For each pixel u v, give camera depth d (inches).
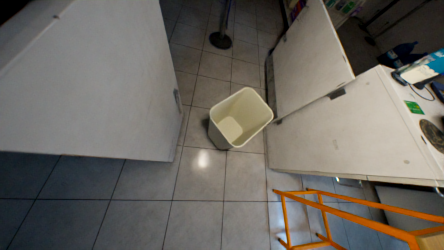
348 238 43.58
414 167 15.46
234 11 79.93
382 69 19.67
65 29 5.78
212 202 37.58
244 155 45.57
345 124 23.55
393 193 48.45
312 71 31.60
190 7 70.31
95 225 29.88
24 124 4.92
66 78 6.13
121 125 10.94
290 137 37.19
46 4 5.58
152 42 14.20
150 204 33.85
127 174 35.06
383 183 56.84
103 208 31.31
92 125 8.01
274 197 42.61
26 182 29.73
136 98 12.67
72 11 5.95
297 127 35.10
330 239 37.13
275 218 40.21
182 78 51.40
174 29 60.78
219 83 55.16
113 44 8.70
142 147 15.79
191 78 52.49
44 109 5.46
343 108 24.30
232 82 57.23
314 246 35.34
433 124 16.97
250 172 43.79
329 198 47.49
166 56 19.30
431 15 90.60
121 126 10.96
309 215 43.24
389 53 99.57
